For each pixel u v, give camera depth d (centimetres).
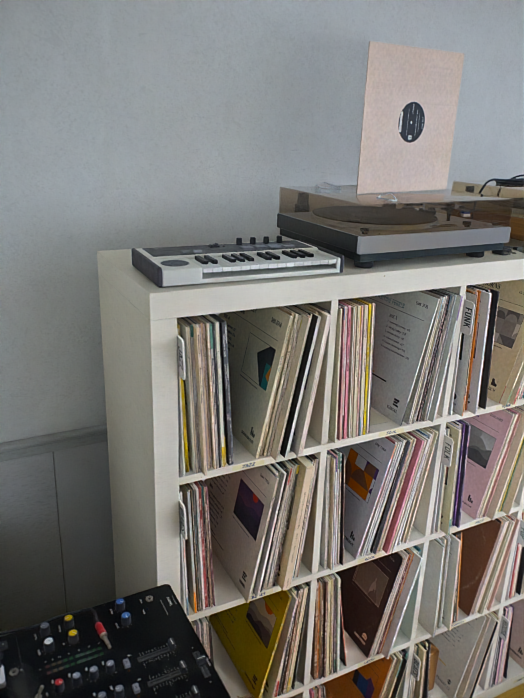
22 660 110.1
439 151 155.0
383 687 181.6
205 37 149.1
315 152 171.9
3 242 143.1
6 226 142.3
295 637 157.4
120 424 143.4
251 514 143.2
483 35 184.9
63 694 104.0
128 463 141.1
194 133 155.1
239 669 167.0
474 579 188.9
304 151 170.3
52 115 139.4
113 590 186.0
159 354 114.6
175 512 127.5
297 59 161.2
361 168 141.7
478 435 177.5
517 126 202.0
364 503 157.8
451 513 166.2
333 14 161.8
